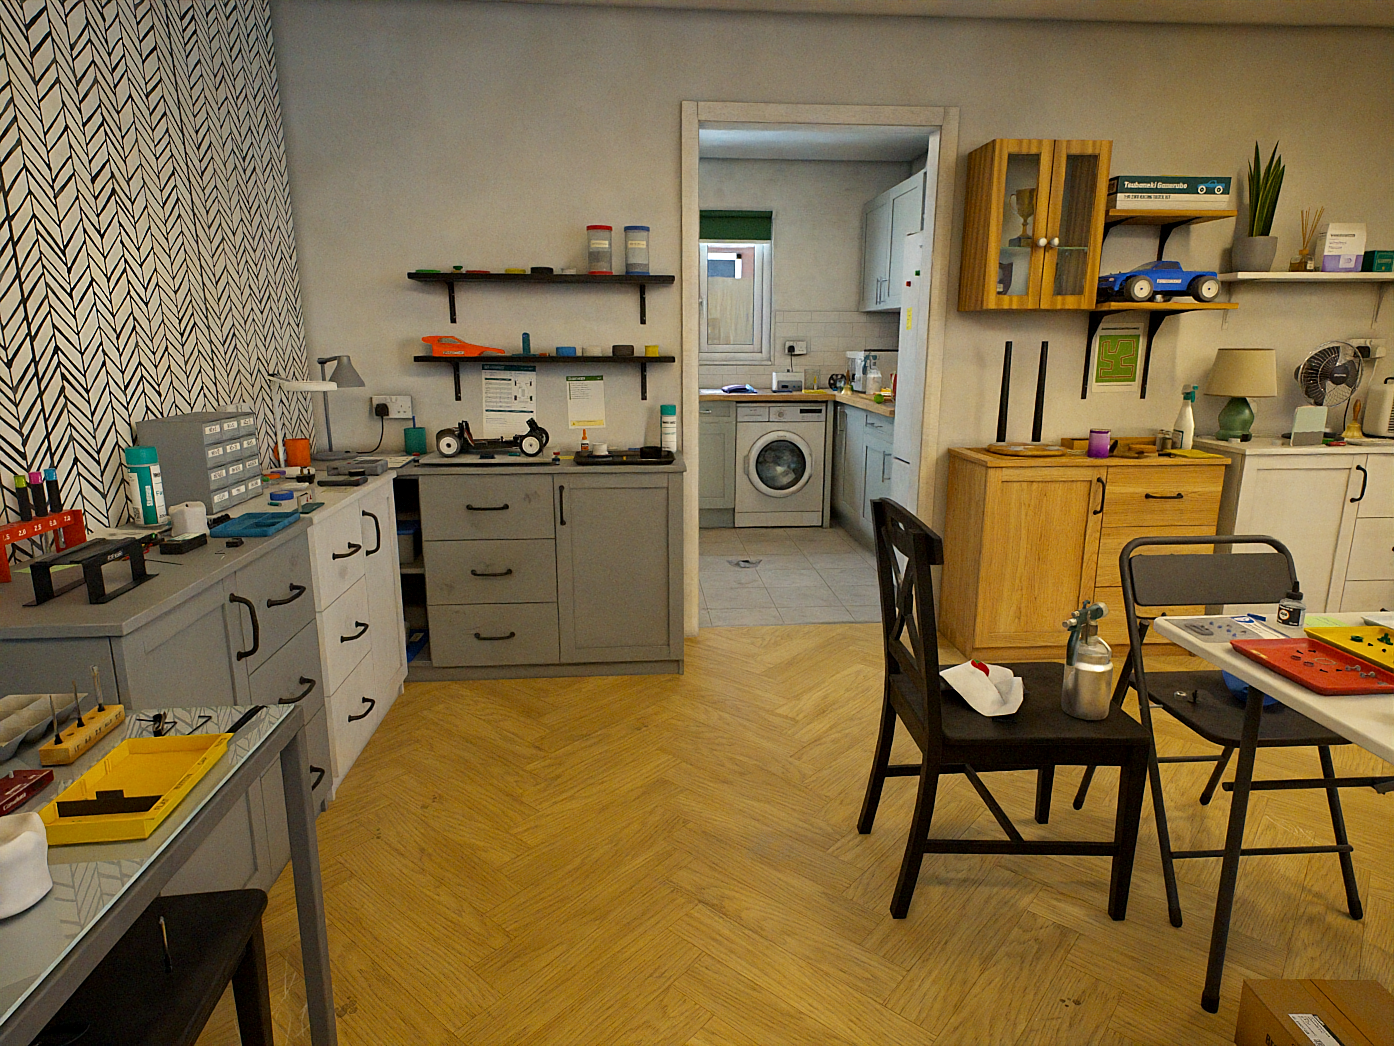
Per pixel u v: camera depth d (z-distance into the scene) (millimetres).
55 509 1734
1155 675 2110
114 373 2059
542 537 3040
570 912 1899
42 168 1828
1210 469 3238
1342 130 3400
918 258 3830
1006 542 3243
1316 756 2625
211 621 1673
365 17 3022
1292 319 3555
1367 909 1931
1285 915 1907
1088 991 1680
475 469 2954
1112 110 3308
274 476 2590
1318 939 1833
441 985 1688
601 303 3305
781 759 2583
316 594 2219
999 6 3077
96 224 2004
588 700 2997
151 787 1012
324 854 2111
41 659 1367
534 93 3121
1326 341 3589
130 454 1994
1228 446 3281
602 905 1922
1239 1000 1663
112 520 2040
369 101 3081
